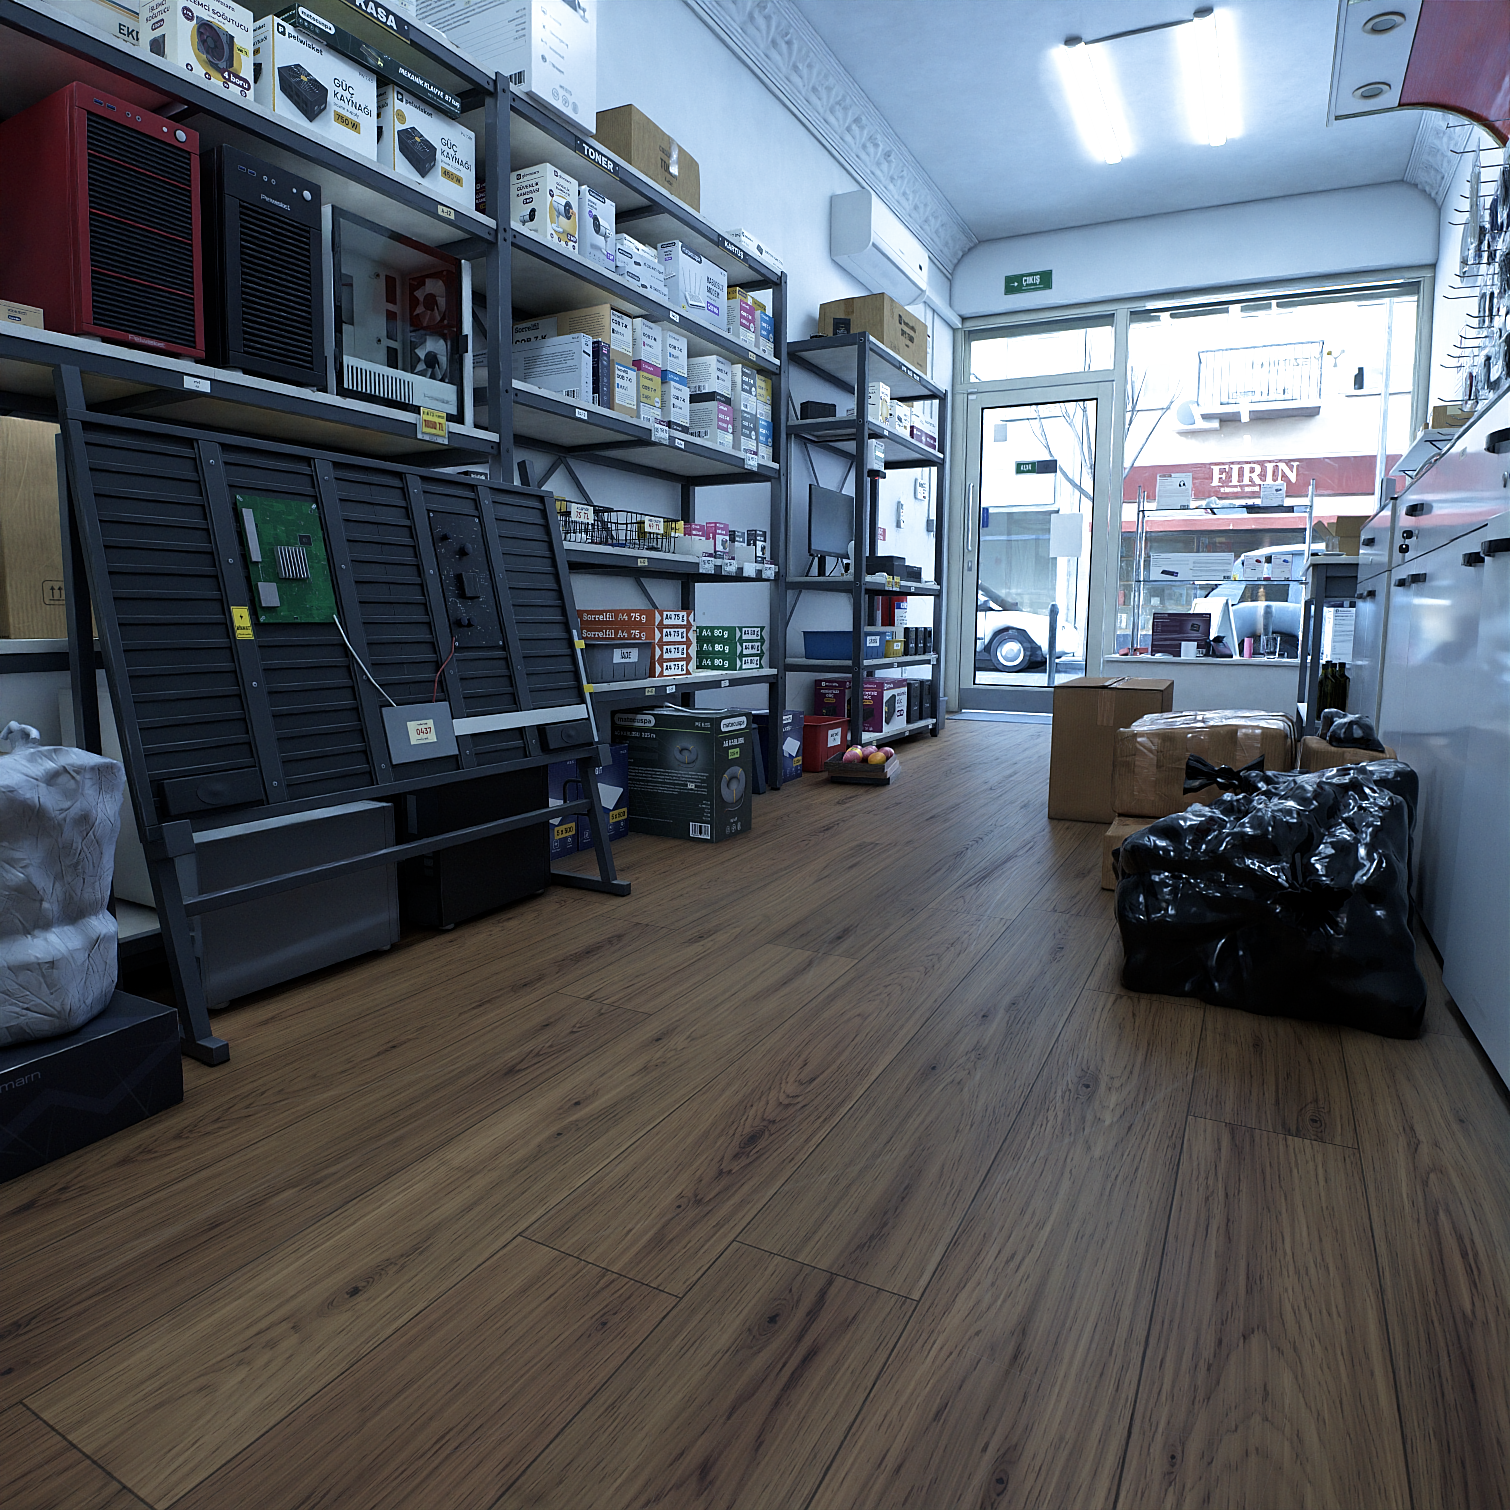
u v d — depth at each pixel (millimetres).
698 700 3802
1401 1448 684
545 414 2463
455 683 1815
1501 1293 848
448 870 1875
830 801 3306
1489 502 1525
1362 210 5147
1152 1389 752
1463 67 2920
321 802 1521
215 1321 815
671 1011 1517
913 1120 1185
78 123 1335
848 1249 935
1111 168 5065
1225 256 5495
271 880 1462
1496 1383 741
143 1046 1146
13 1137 1014
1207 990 1544
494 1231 957
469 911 1936
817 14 3778
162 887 1305
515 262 2335
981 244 6133
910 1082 1284
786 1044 1401
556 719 2051
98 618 1275
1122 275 5768
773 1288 878
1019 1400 744
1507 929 1223
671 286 2795
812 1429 717
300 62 1671
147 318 1455
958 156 4980
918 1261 916
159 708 1326
